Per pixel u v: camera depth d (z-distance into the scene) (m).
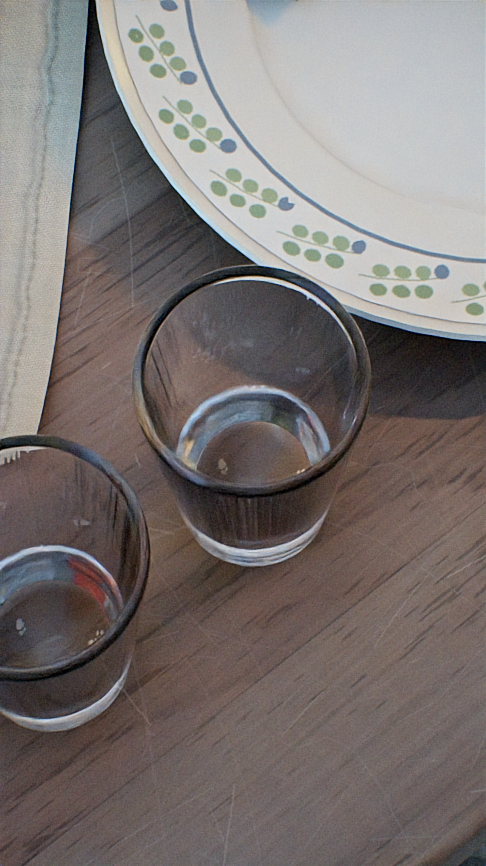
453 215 0.533
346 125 0.546
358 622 0.506
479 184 0.540
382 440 0.522
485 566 0.510
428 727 0.497
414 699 0.499
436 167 0.542
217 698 0.500
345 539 0.513
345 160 0.541
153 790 0.492
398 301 0.514
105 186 0.548
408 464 0.520
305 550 0.513
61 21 0.558
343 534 0.514
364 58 0.553
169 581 0.510
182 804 0.491
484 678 0.501
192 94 0.539
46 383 0.525
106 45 0.538
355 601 0.508
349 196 0.533
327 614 0.507
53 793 0.493
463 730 0.496
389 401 0.526
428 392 0.527
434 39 0.555
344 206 0.531
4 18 0.558
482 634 0.504
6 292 0.536
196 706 0.499
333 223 0.527
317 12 0.558
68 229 0.544
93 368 0.530
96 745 0.496
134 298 0.537
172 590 0.509
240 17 0.554
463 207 0.536
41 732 0.498
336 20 0.558
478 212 0.535
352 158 0.542
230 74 0.546
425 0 0.559
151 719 0.498
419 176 0.541
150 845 0.488
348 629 0.505
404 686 0.500
